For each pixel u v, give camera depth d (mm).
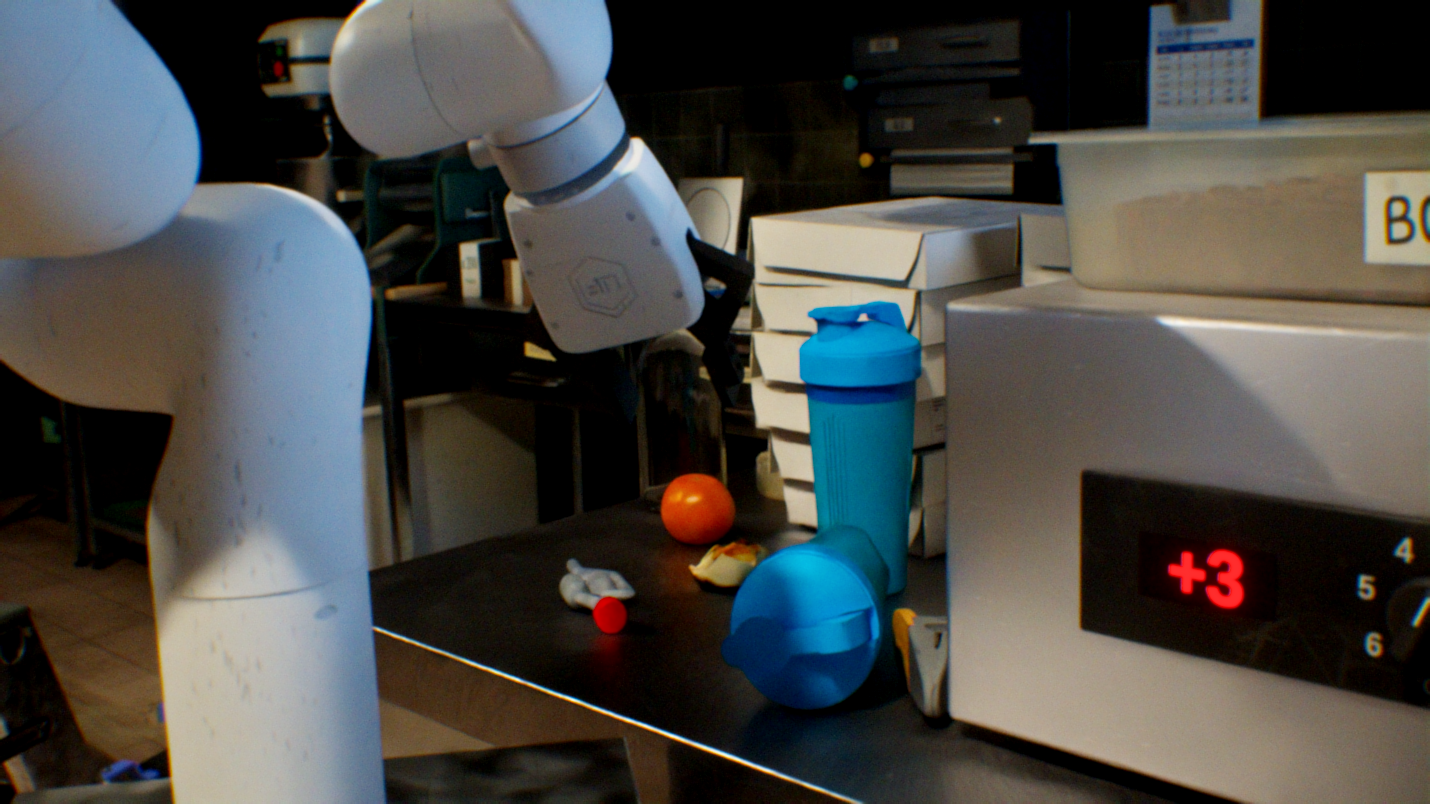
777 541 1315
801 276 1263
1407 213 715
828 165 3375
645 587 1200
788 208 3477
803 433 1310
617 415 970
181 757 673
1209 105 2718
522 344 3139
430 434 3864
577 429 4004
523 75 720
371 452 3745
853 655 910
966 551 849
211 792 666
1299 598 709
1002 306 811
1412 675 676
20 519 5682
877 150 3190
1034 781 821
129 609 4501
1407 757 688
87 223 574
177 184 591
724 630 1089
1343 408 686
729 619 1113
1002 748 866
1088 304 793
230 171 5224
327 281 642
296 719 663
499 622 1130
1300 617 710
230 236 625
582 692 982
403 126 752
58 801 854
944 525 1244
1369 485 683
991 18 2852
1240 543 726
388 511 3801
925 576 1195
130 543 5260
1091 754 809
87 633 4294
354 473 680
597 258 885
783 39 3415
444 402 3873
